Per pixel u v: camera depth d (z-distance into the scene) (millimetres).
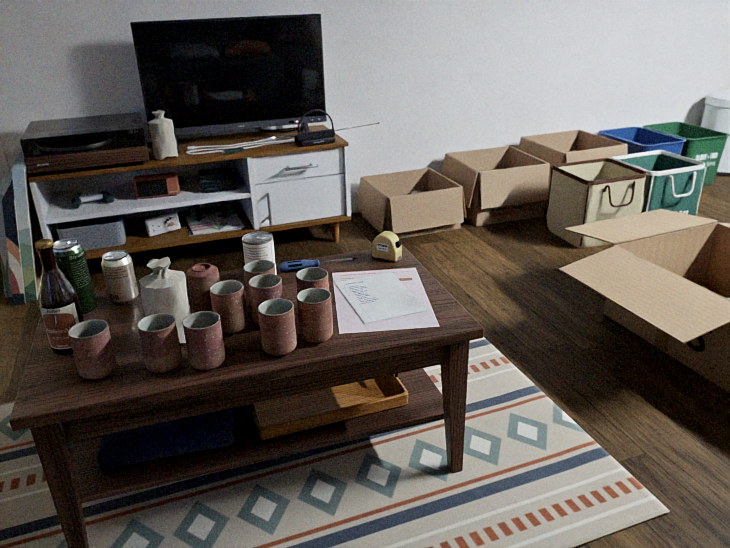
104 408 1120
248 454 1363
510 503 1403
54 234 2482
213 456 1360
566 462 1514
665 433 1605
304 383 1274
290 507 1408
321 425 1436
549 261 2559
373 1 2772
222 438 1352
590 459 1517
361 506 1406
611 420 1656
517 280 2411
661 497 1413
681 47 3425
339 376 1294
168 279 1225
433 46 2947
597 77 3319
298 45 2551
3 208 2179
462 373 1373
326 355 1233
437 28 2919
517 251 2657
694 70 3516
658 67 3426
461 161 3166
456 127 3156
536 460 1523
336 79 2854
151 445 1322
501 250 2671
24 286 2319
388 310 1387
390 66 2916
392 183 3070
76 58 2473
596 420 1657
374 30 2824
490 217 2931
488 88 3130
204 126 2564
